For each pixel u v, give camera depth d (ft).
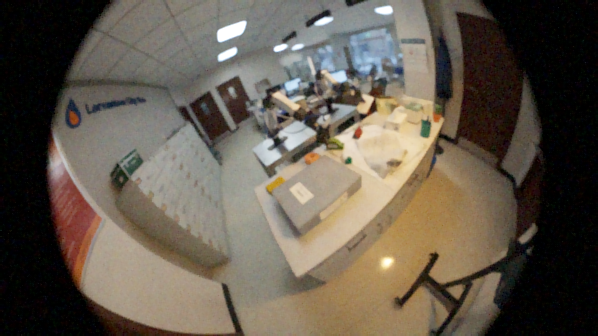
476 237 1.588
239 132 17.026
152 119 5.037
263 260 4.271
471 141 3.257
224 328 1.947
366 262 3.195
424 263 2.318
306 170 2.380
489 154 2.299
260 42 11.561
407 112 2.632
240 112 17.814
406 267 2.540
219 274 4.126
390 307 1.933
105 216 0.920
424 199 3.666
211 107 15.553
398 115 2.676
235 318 2.602
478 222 1.798
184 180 4.520
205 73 12.732
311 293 3.034
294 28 10.235
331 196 1.820
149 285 1.177
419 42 2.737
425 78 3.676
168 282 1.741
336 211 1.896
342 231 1.646
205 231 4.083
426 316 1.157
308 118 2.617
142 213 2.218
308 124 2.697
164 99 7.167
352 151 2.703
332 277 2.824
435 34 2.124
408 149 2.172
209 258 4.014
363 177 2.154
